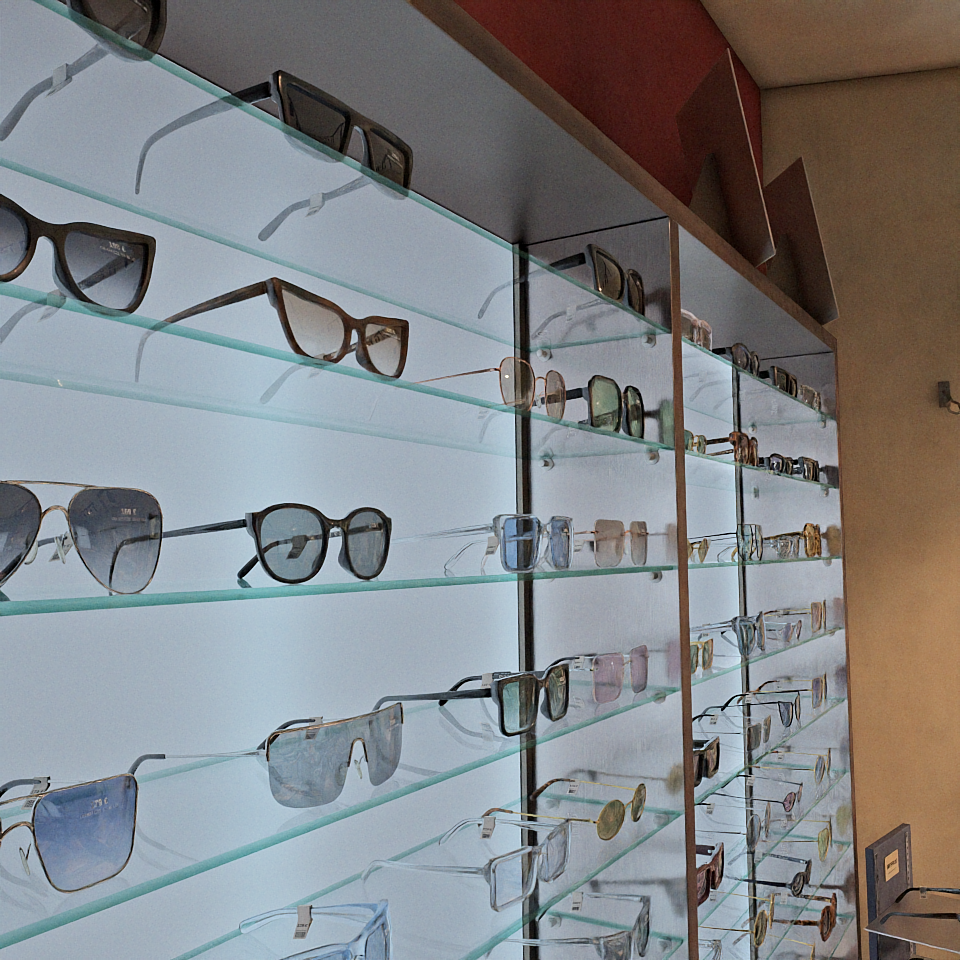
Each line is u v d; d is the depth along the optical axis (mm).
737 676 1853
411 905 926
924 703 2189
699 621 1680
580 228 1111
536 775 1121
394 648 923
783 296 1507
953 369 2224
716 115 1398
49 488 618
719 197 1422
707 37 2015
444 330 1026
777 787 1839
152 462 688
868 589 2233
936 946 1581
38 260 619
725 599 1812
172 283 712
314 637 826
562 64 1398
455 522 1026
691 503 1675
